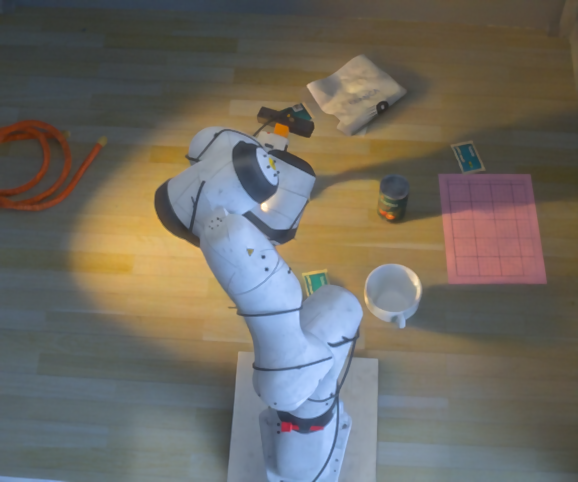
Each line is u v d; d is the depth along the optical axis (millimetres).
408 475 2122
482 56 2726
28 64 2709
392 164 2538
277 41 2750
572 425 2179
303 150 2559
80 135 2583
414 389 2224
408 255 2401
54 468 2127
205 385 2228
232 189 1745
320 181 2510
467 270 2377
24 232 2432
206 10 2802
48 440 2159
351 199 2483
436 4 2733
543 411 2196
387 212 2413
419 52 2732
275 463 2114
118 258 2395
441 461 2138
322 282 2344
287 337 1798
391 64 2709
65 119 2610
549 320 2312
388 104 2612
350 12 2778
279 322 1789
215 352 2269
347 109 2599
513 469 2128
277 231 2130
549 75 2693
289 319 1792
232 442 2147
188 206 1767
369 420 2174
